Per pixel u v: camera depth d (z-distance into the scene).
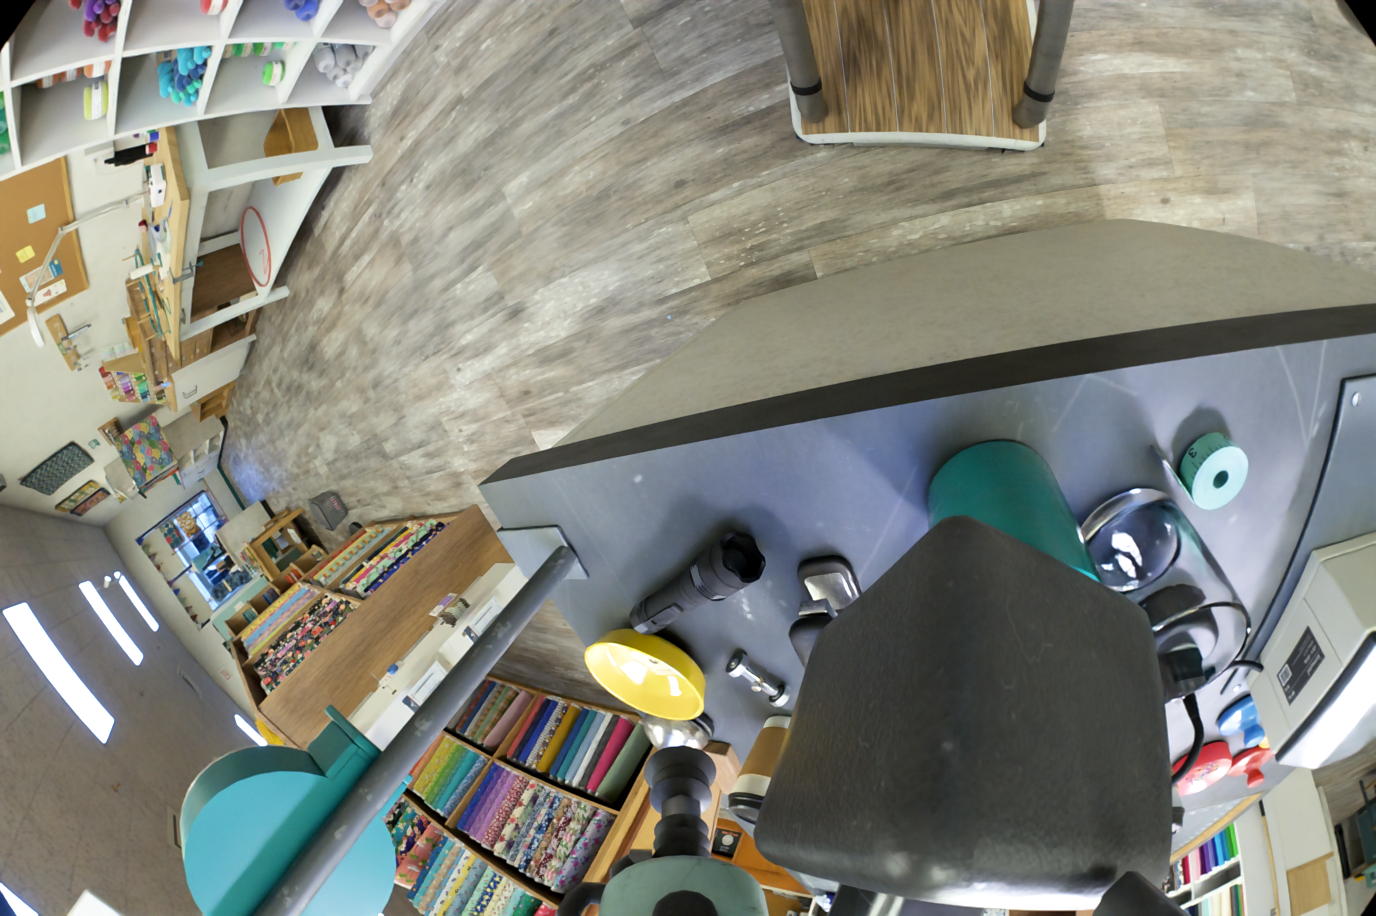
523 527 0.394
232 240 1.546
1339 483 0.090
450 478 2.088
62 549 1.824
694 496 0.296
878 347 0.345
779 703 0.359
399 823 2.253
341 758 0.191
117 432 2.181
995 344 0.262
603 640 0.378
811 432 0.240
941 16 0.490
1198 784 0.224
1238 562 0.153
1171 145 0.470
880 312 0.452
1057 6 0.281
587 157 1.033
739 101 0.836
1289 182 0.307
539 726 2.869
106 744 1.011
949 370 0.225
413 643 1.672
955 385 0.207
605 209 1.103
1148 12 0.316
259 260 1.597
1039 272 0.389
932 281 0.514
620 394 0.555
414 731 0.224
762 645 0.355
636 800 2.123
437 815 2.535
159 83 0.379
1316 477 0.103
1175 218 0.551
